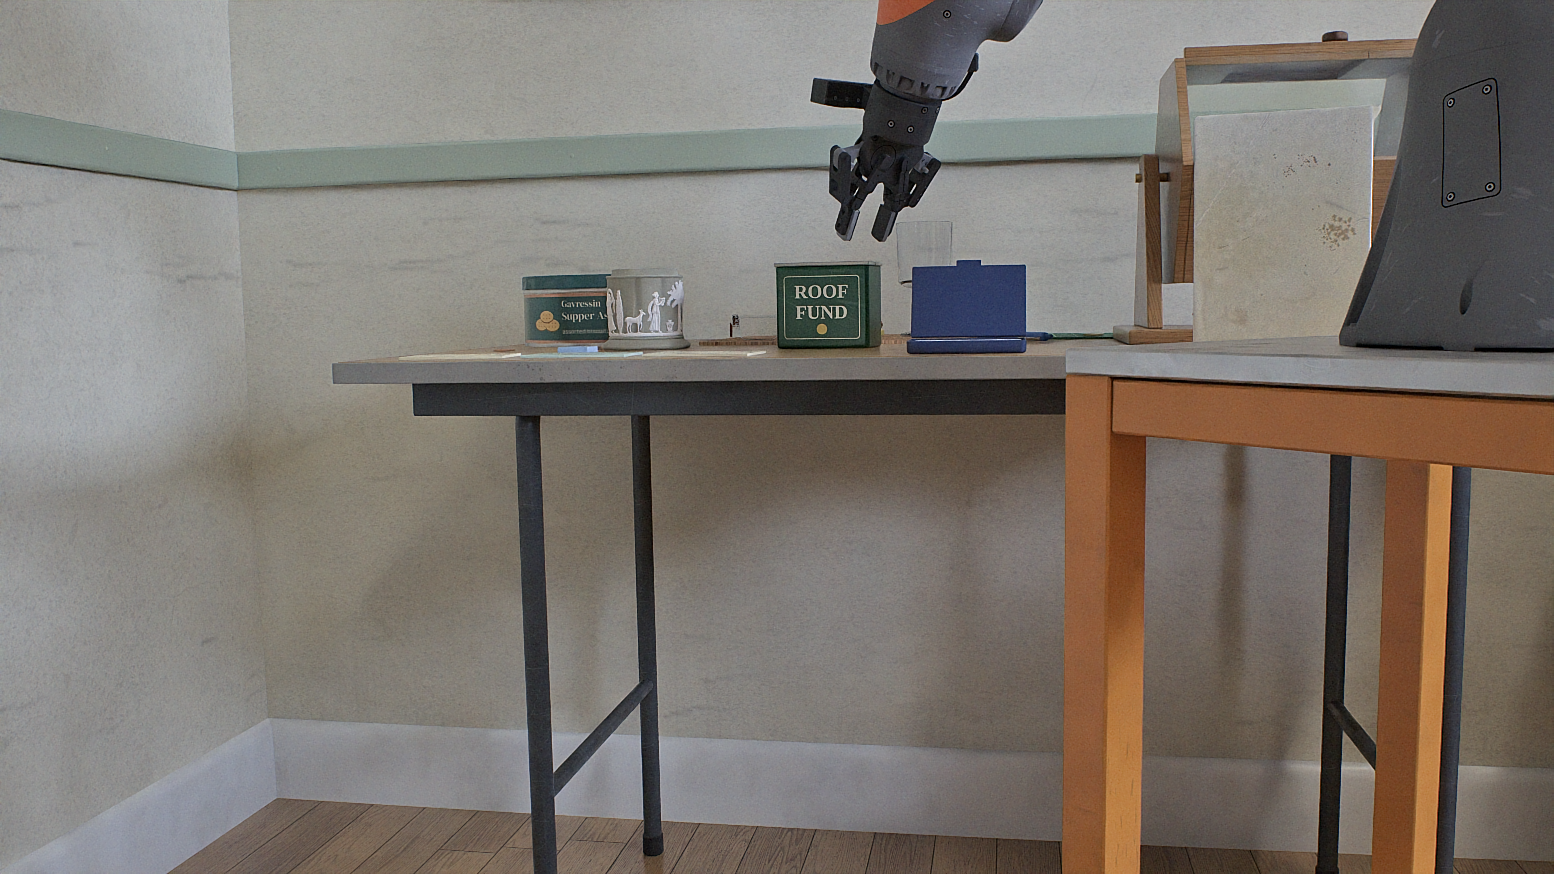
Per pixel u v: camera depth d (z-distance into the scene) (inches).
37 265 59.47
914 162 55.19
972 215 68.26
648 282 55.11
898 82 51.49
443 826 73.69
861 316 52.70
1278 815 68.10
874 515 70.81
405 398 74.81
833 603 71.71
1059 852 68.82
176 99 69.64
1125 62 66.15
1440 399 23.34
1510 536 65.27
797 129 68.68
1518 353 24.66
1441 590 38.89
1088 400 30.23
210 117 72.70
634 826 73.36
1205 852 68.35
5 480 57.53
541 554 51.73
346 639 77.05
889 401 46.92
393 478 75.46
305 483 76.46
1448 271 26.41
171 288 69.34
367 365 48.36
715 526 72.41
